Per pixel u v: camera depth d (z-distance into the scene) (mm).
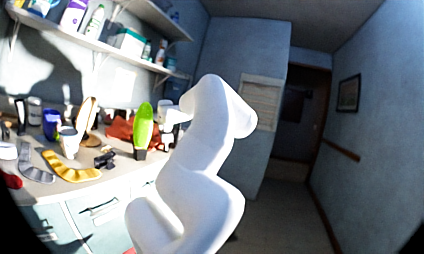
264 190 1835
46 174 132
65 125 447
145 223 134
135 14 891
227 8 1807
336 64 2003
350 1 939
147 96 1237
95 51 677
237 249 718
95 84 720
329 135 1824
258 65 1792
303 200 1531
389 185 391
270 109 1669
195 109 259
